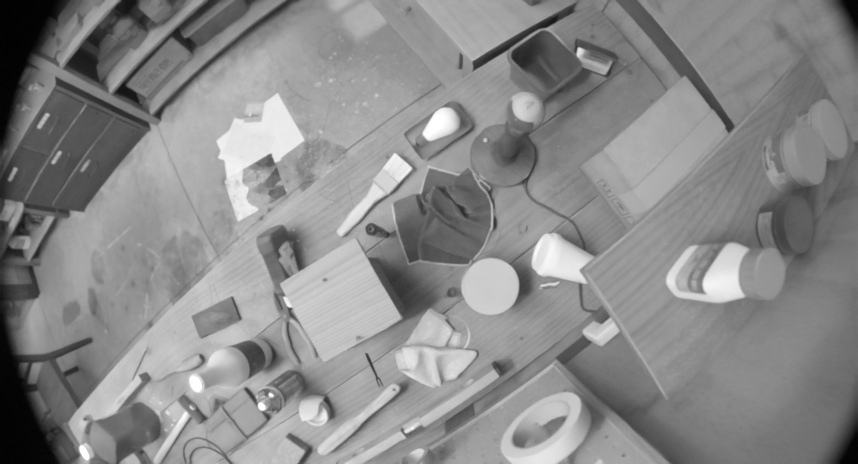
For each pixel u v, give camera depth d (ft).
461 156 2.892
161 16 4.202
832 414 0.598
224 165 5.671
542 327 2.813
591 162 2.621
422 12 3.328
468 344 2.804
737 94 2.276
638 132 2.381
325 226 2.855
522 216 2.866
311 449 2.737
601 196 2.856
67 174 4.516
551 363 2.196
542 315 2.819
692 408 1.166
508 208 2.869
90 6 3.037
